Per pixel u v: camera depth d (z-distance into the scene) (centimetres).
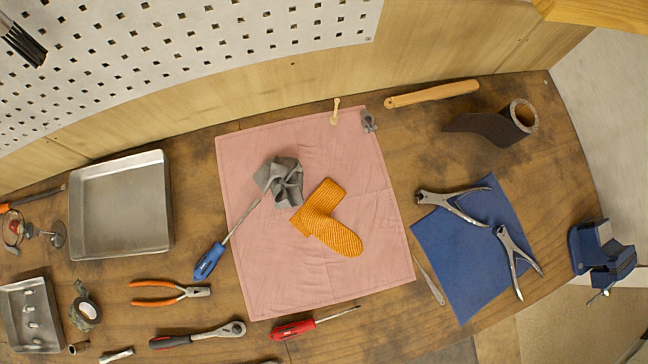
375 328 56.6
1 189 57.4
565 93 72.7
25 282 52.0
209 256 56.8
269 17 37.5
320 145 66.7
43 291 54.3
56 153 54.1
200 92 53.5
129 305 55.9
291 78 57.8
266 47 43.9
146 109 52.7
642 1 18.5
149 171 64.0
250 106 64.5
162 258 59.3
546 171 66.5
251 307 57.2
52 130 43.1
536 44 60.0
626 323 130.1
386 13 44.0
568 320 135.0
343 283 59.0
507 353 131.6
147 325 55.0
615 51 48.4
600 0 16.4
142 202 62.0
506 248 59.2
